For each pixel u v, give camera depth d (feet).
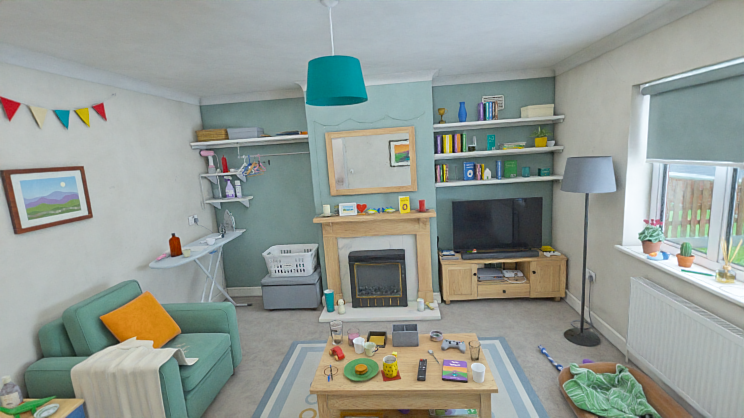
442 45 8.246
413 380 6.055
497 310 11.447
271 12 5.725
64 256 7.457
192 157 12.262
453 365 6.318
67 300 7.472
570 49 9.420
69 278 7.543
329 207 11.634
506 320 10.766
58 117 7.487
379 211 11.888
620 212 8.640
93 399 6.261
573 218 11.031
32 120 6.950
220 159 13.178
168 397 6.266
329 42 7.464
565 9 6.469
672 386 6.819
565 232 11.626
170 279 10.779
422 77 10.988
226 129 12.282
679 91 7.055
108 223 8.617
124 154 9.233
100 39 6.409
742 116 5.797
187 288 11.594
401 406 6.039
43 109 7.111
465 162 12.029
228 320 8.506
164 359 6.291
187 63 8.319
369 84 11.163
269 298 12.266
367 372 6.332
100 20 5.591
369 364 6.544
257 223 13.512
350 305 12.229
